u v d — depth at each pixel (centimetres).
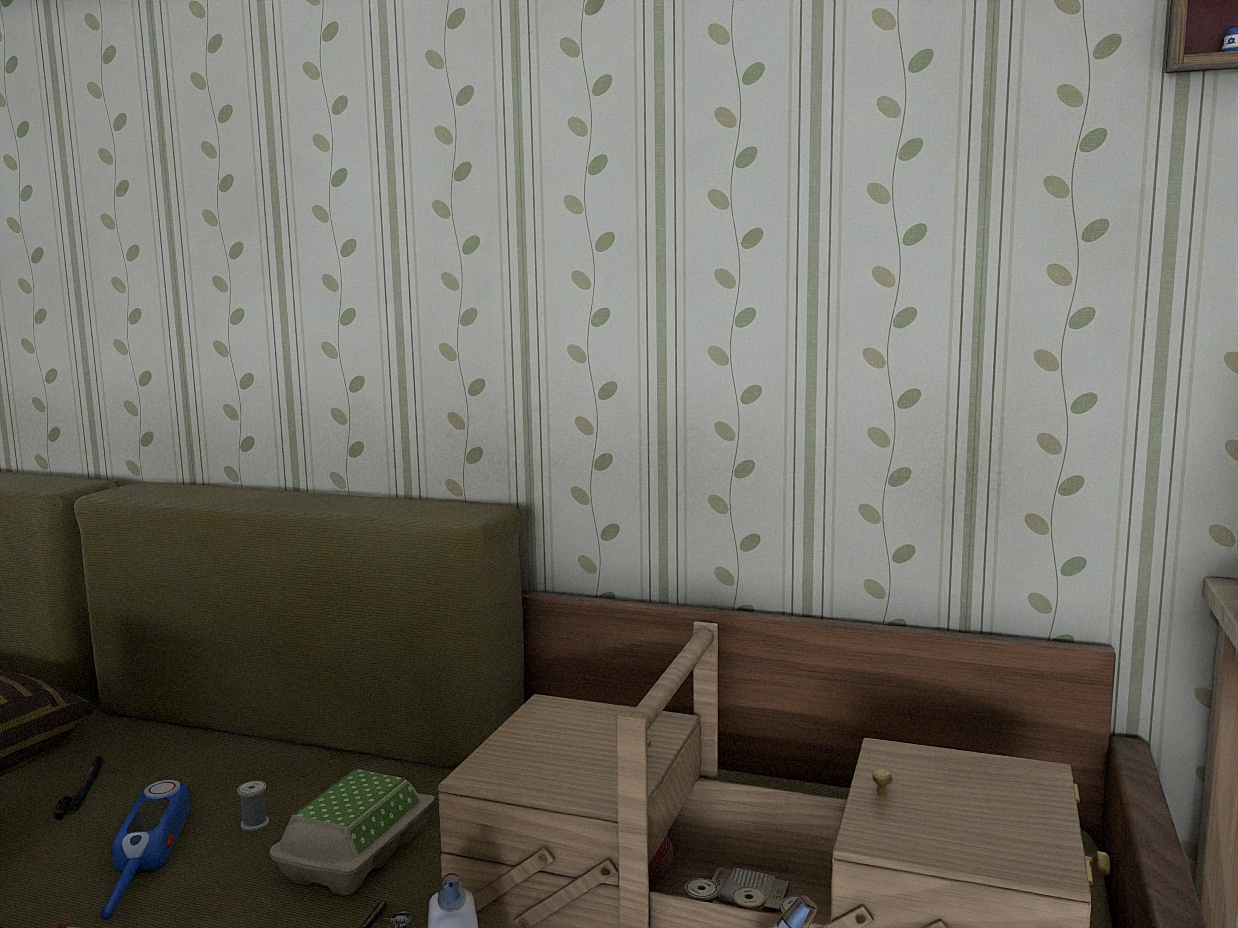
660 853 97.6
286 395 141.3
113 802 116.5
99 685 138.0
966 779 87.3
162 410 148.8
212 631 129.9
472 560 116.5
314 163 133.6
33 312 153.6
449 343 131.7
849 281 114.1
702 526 124.7
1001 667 112.0
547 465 130.1
